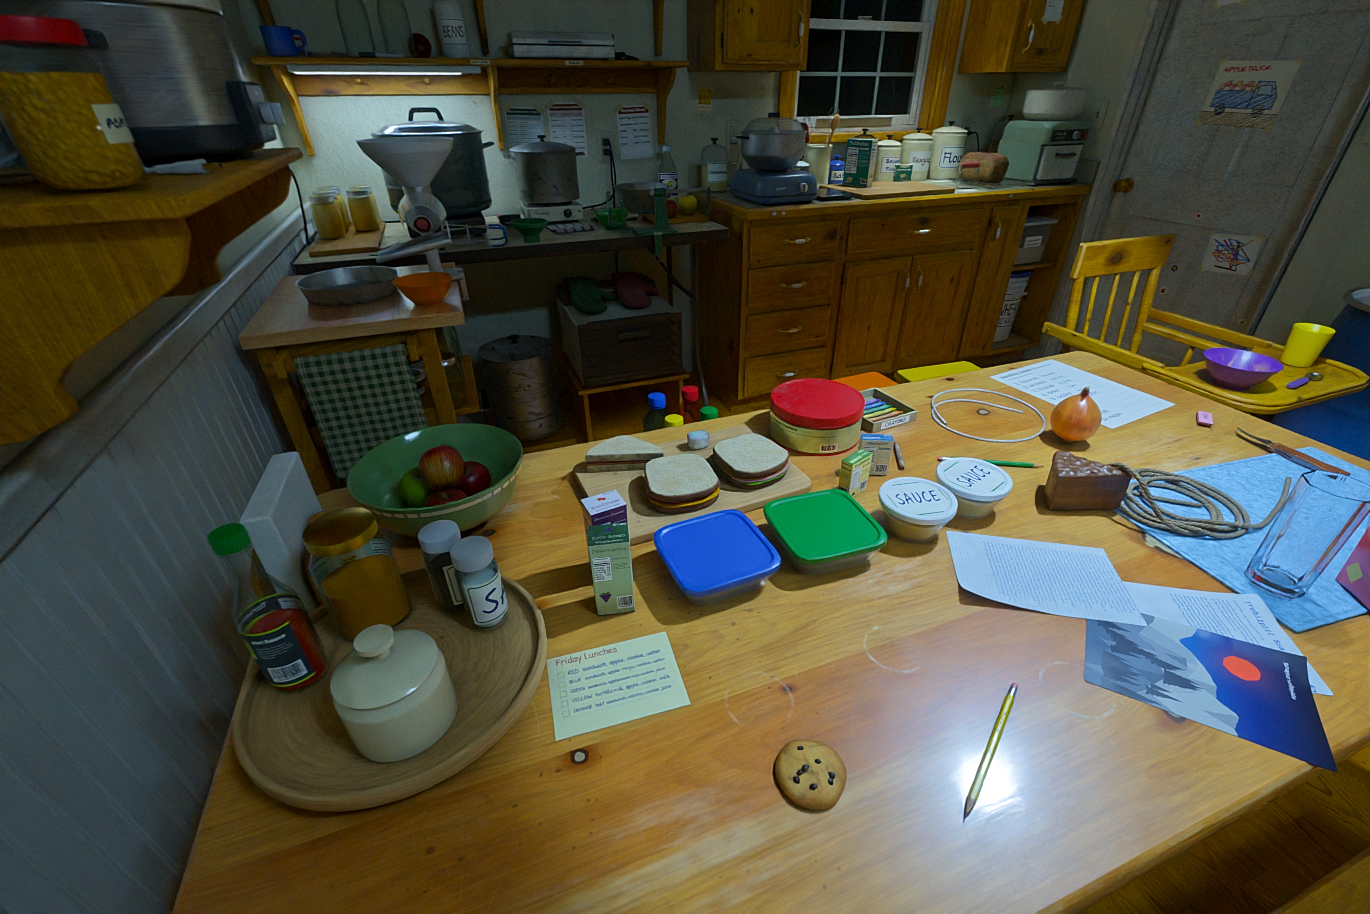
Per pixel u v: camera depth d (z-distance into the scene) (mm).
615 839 516
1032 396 1258
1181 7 2453
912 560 821
